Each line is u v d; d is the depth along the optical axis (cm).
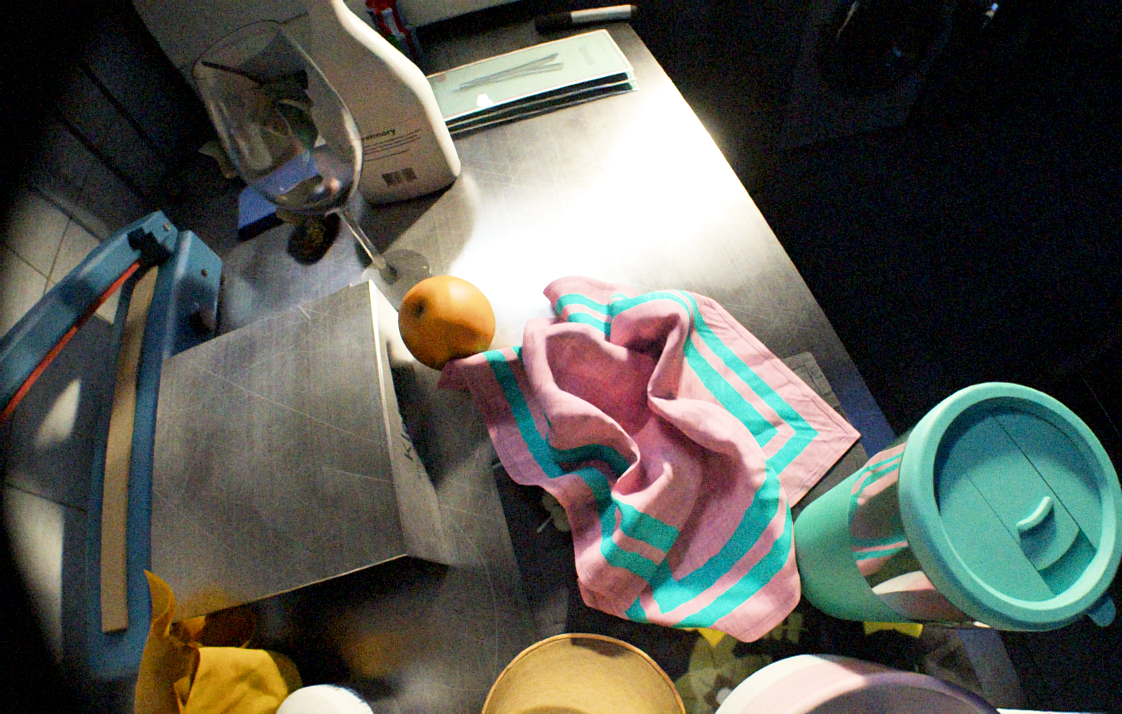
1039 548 14.6
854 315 144.5
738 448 29.7
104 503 26.5
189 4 43.2
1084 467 15.7
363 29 32.9
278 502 26.9
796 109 158.5
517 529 32.5
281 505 26.9
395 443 29.6
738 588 28.3
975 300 146.5
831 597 25.5
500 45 58.7
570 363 34.1
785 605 27.3
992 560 14.5
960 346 139.3
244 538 25.9
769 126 171.8
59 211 33.8
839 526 22.4
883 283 149.5
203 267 39.4
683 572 30.7
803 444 34.6
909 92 166.7
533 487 33.7
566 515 32.9
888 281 149.9
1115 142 185.7
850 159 174.6
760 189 164.2
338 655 28.8
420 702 27.7
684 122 50.5
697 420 31.1
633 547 29.7
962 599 13.9
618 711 21.5
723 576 29.1
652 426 35.4
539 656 28.5
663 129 50.0
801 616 29.7
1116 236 159.5
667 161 47.8
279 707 22.5
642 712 23.5
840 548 22.2
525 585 30.9
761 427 35.2
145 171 48.0
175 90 55.8
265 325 32.6
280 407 29.7
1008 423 16.5
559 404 31.5
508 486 33.8
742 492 29.6
